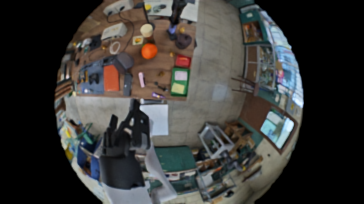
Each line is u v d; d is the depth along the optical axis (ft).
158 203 0.273
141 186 0.168
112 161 0.165
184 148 5.895
